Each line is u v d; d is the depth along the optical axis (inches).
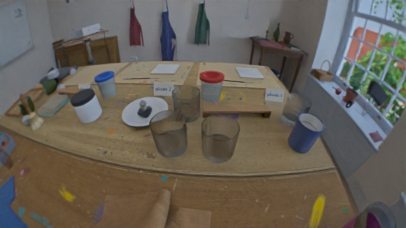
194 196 11.05
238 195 11.21
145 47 88.67
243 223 9.30
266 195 11.12
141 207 9.01
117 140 15.13
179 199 10.75
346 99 46.41
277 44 69.79
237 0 70.63
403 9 15.64
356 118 38.54
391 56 27.61
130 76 27.91
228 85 25.66
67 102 20.43
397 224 11.22
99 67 33.18
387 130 31.26
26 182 7.83
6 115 15.02
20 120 15.16
